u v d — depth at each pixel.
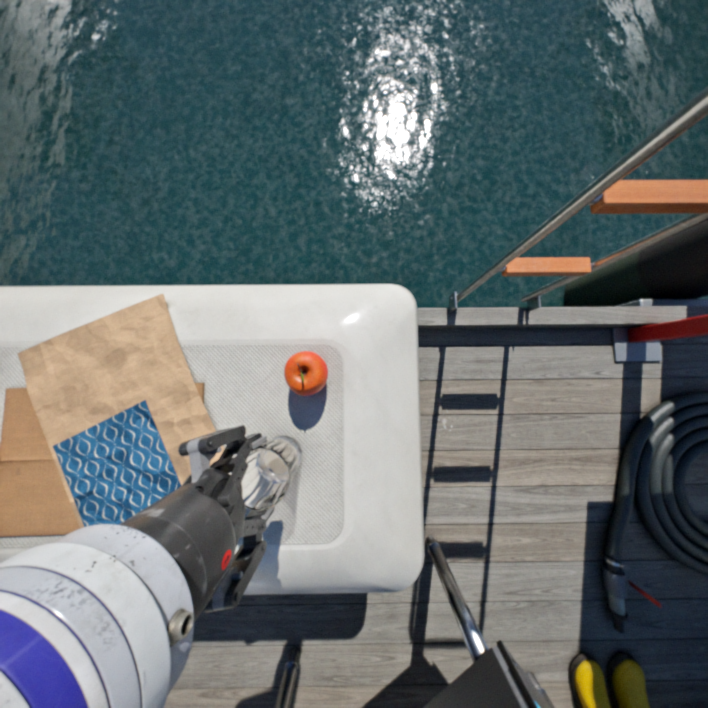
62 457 0.327
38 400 0.334
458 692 0.482
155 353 0.344
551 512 0.925
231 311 0.360
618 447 0.946
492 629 0.889
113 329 0.351
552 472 0.937
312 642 0.882
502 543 0.914
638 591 0.838
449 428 0.949
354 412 0.341
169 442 0.331
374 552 0.331
